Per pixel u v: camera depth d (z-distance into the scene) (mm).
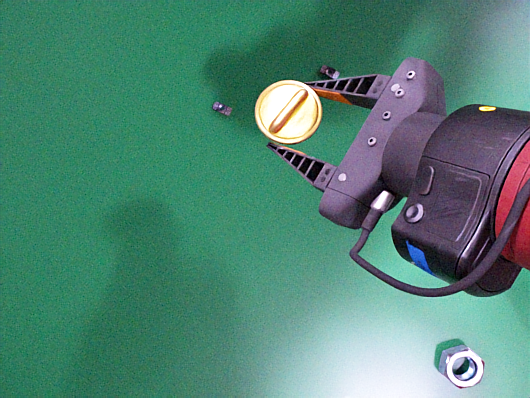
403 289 315
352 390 631
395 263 636
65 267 632
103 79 639
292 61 643
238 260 634
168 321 631
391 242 637
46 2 642
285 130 436
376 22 645
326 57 643
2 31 640
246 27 643
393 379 631
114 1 643
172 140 638
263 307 633
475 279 277
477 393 632
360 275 635
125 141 637
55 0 642
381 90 387
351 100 421
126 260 633
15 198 634
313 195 638
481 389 632
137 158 637
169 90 640
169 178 636
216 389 629
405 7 646
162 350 630
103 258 632
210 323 631
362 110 642
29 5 641
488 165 278
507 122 287
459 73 644
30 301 630
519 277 637
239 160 638
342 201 363
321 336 632
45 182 635
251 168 638
